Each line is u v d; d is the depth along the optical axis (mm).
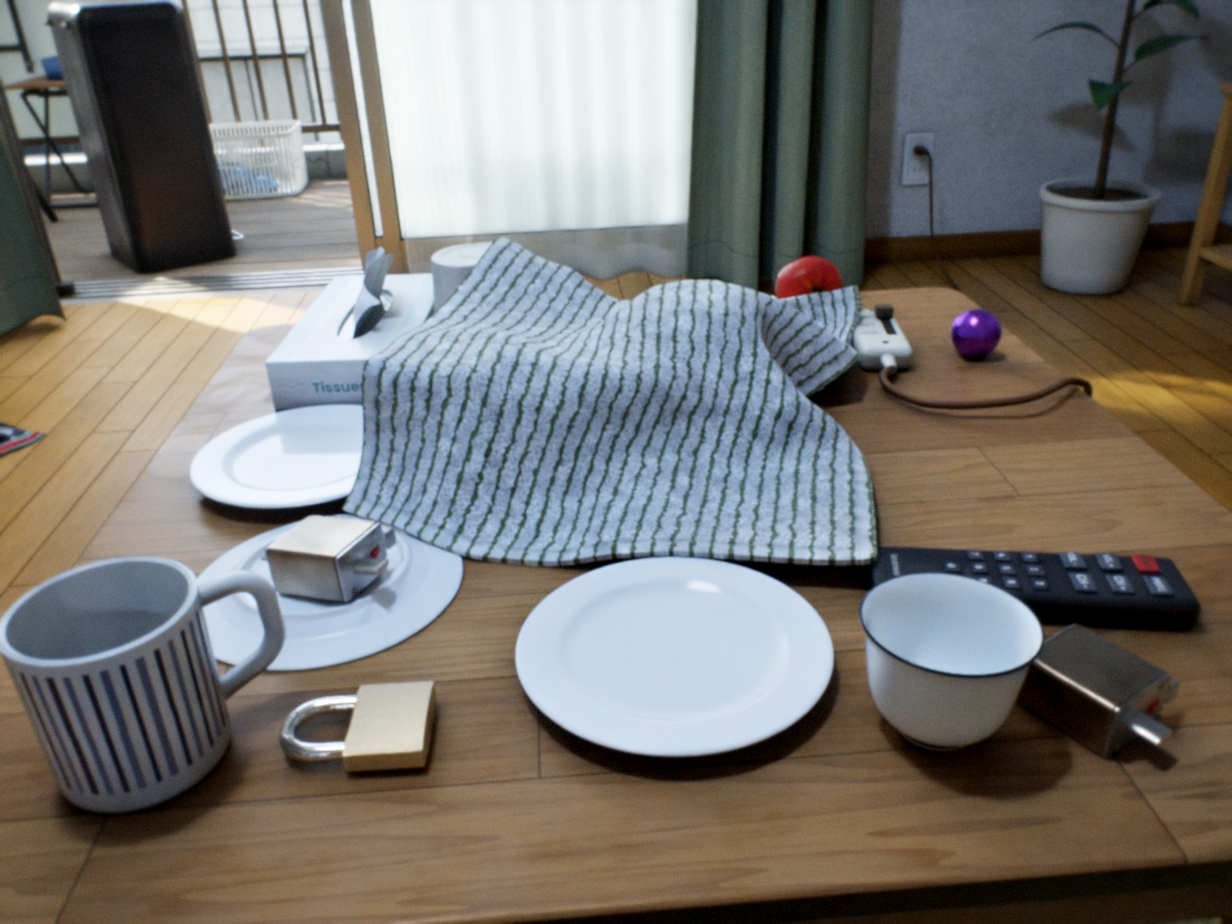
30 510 1551
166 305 2433
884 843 428
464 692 523
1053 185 2328
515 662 543
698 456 699
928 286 2366
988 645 491
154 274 2673
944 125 2406
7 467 1685
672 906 406
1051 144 2446
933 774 462
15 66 3509
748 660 522
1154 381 1841
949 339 945
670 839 434
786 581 603
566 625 548
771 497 661
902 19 2290
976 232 2526
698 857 425
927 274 2448
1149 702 471
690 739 466
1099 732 464
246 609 574
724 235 2359
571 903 406
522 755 481
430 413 650
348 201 3364
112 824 452
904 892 411
